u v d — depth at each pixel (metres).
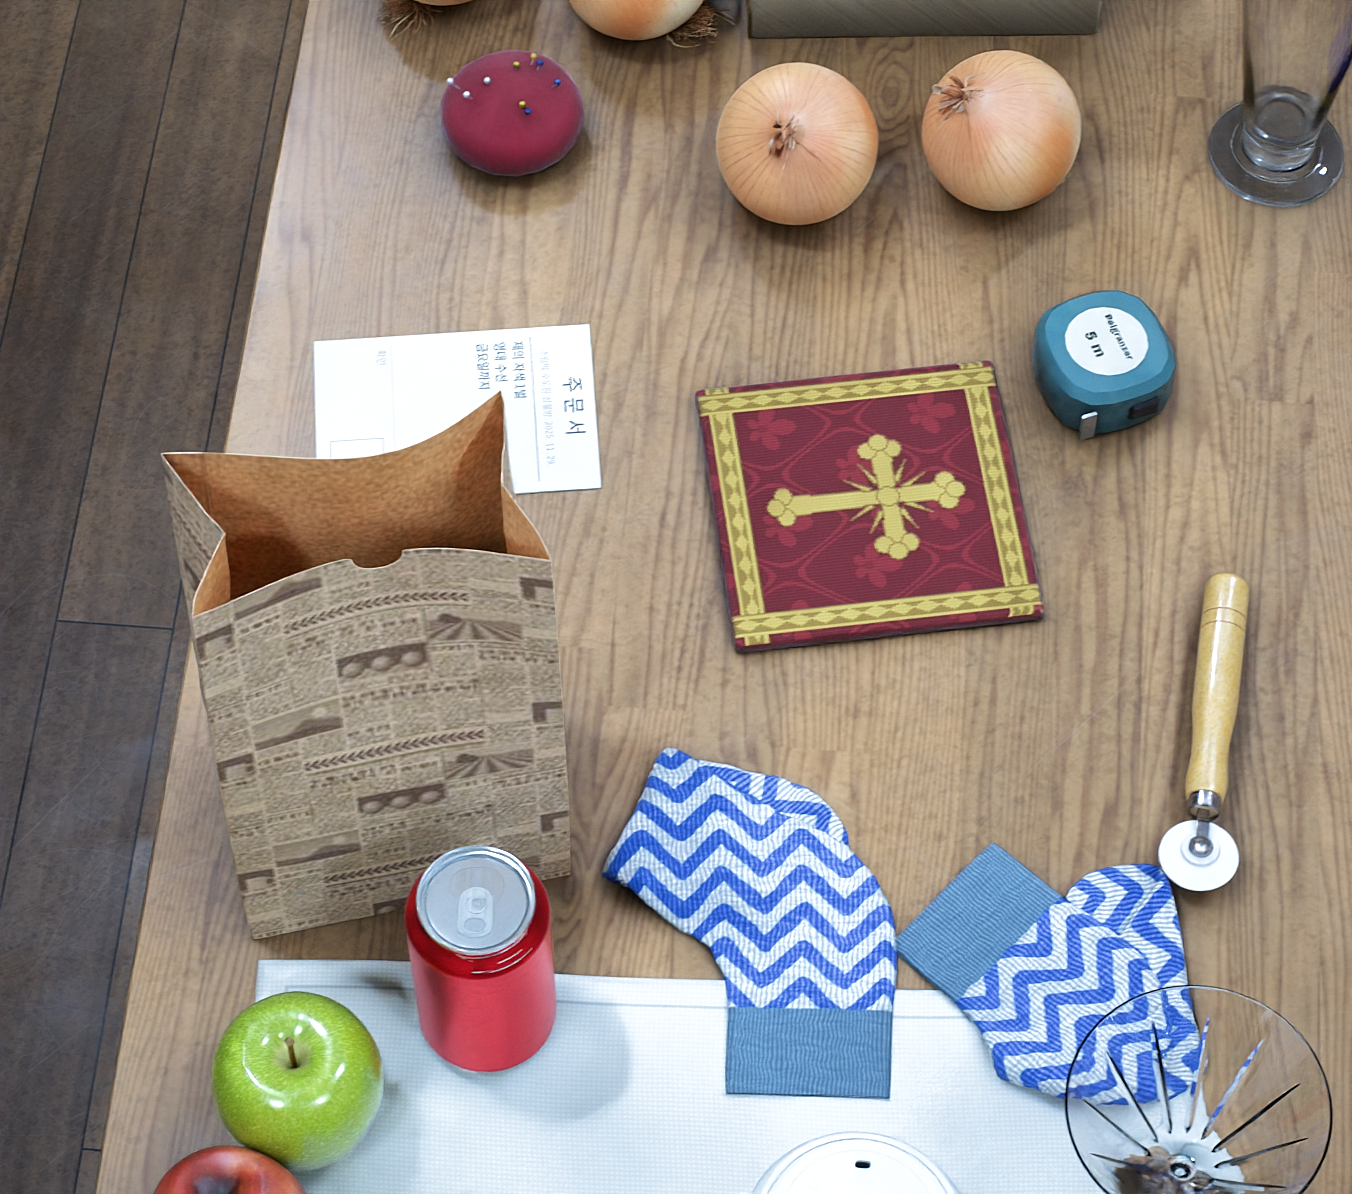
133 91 3.141
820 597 1.840
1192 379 1.922
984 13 2.031
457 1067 1.711
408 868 1.723
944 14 2.031
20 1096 2.638
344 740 1.625
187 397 2.968
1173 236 1.972
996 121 1.917
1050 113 1.922
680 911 1.751
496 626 1.579
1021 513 1.868
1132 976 1.723
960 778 1.794
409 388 1.917
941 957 1.738
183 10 3.190
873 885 1.759
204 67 3.155
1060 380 1.881
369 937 1.748
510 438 1.900
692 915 1.750
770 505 1.870
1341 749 1.803
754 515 1.867
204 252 3.047
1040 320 1.903
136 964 1.740
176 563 2.883
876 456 1.886
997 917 1.750
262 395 1.916
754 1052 1.712
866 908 1.752
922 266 1.961
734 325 1.940
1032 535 1.870
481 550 1.673
